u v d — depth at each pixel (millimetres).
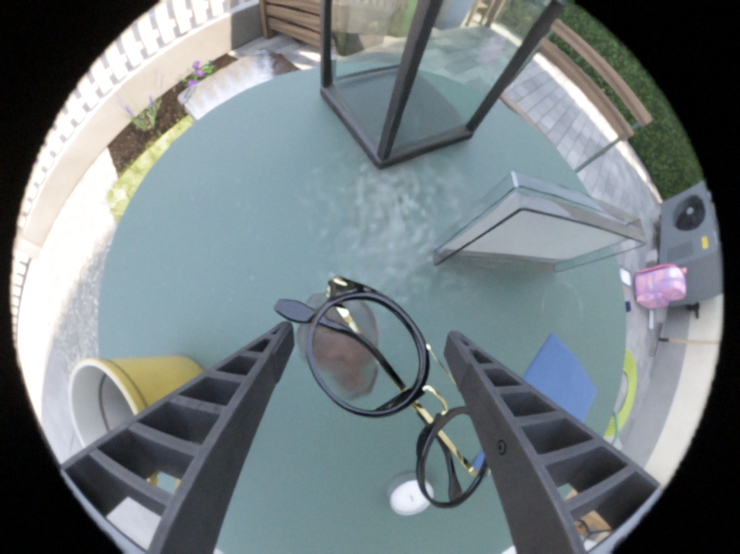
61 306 706
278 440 176
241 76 628
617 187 1302
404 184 222
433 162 230
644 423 928
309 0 689
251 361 77
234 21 843
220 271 190
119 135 882
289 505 167
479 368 78
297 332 191
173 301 180
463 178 232
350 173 217
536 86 1345
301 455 176
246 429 58
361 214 212
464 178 232
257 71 637
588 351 225
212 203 197
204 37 810
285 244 200
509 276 222
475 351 91
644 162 1526
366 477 180
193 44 800
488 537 179
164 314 178
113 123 784
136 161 878
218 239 193
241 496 162
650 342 1143
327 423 183
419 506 169
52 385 607
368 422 187
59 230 745
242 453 54
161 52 675
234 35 951
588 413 215
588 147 1310
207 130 207
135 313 173
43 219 614
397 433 189
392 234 213
